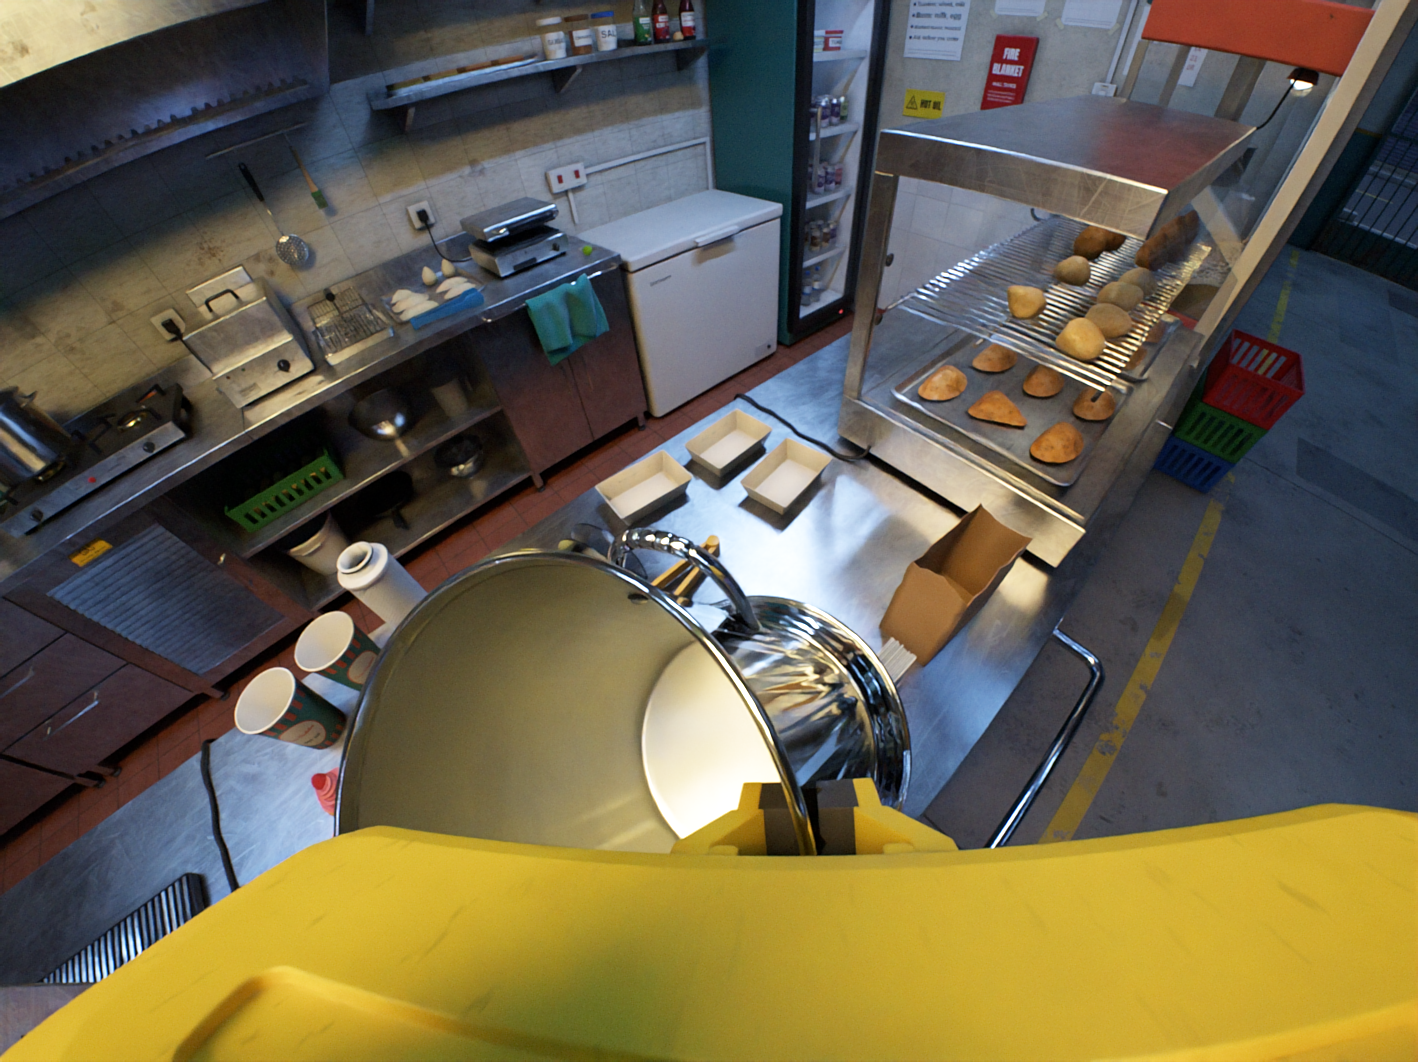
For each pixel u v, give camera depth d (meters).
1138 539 1.785
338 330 1.503
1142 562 1.716
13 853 1.261
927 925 0.053
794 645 0.232
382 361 1.389
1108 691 1.427
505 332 1.639
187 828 0.548
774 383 1.065
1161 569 1.687
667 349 2.207
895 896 0.060
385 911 0.062
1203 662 1.438
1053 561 0.691
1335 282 3.303
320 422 1.865
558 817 0.252
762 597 0.352
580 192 2.056
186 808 0.565
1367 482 1.851
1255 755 1.228
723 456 0.925
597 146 1.973
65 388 1.211
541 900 0.065
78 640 1.159
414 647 0.170
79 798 1.403
